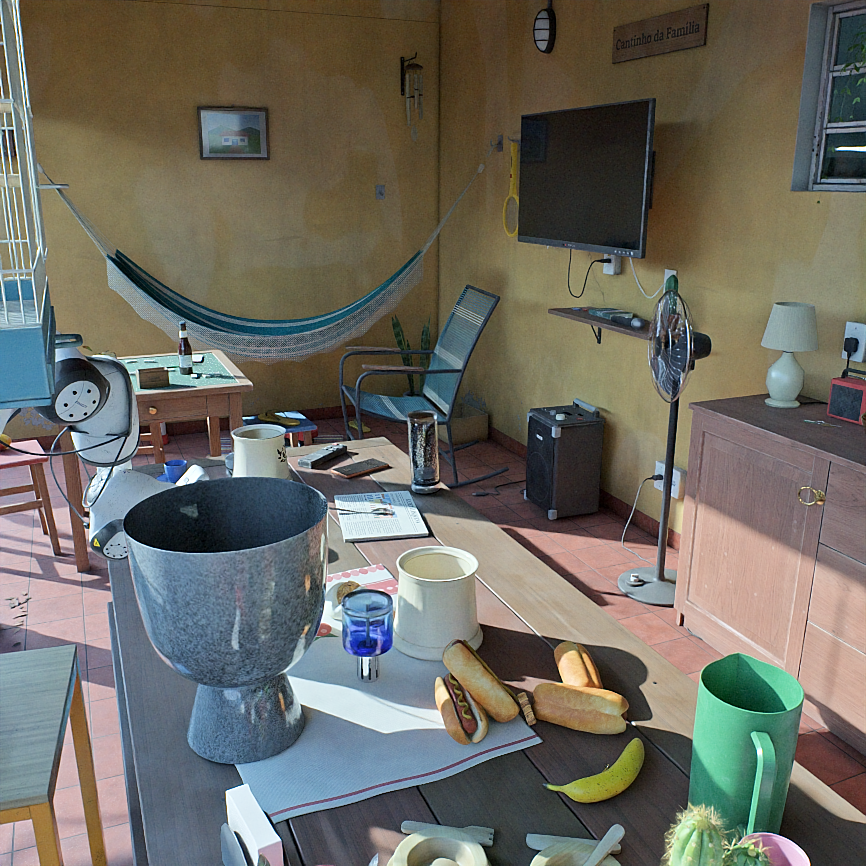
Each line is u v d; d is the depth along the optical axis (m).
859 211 2.700
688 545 2.996
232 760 1.224
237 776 1.204
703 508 2.902
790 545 2.551
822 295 2.875
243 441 2.274
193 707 1.273
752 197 3.118
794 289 2.985
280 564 1.112
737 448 2.724
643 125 3.072
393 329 5.626
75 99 4.708
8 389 0.647
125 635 1.576
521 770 1.219
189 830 1.101
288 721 1.267
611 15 3.764
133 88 4.808
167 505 1.290
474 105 5.081
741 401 2.911
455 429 5.230
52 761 1.274
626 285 3.893
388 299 4.823
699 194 3.378
